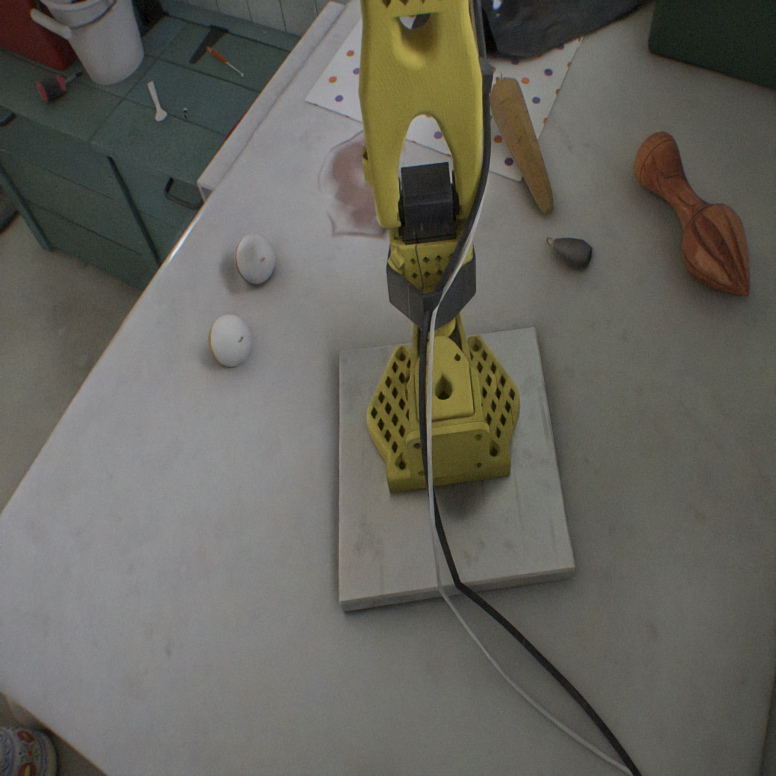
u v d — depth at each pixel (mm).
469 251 375
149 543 417
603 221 532
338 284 508
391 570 390
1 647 387
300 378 470
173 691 376
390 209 347
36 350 1556
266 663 383
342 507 409
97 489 434
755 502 421
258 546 415
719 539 411
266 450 445
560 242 505
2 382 1516
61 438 452
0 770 1024
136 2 1391
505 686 374
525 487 413
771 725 385
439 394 374
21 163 1437
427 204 347
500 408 418
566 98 599
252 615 395
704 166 558
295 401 462
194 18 1351
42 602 400
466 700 372
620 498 424
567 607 394
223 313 497
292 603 398
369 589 386
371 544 398
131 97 1241
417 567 391
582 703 365
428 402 338
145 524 422
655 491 426
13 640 389
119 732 366
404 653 384
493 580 388
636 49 630
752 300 493
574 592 398
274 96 637
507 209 540
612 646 383
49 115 1227
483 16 587
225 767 358
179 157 1157
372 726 366
